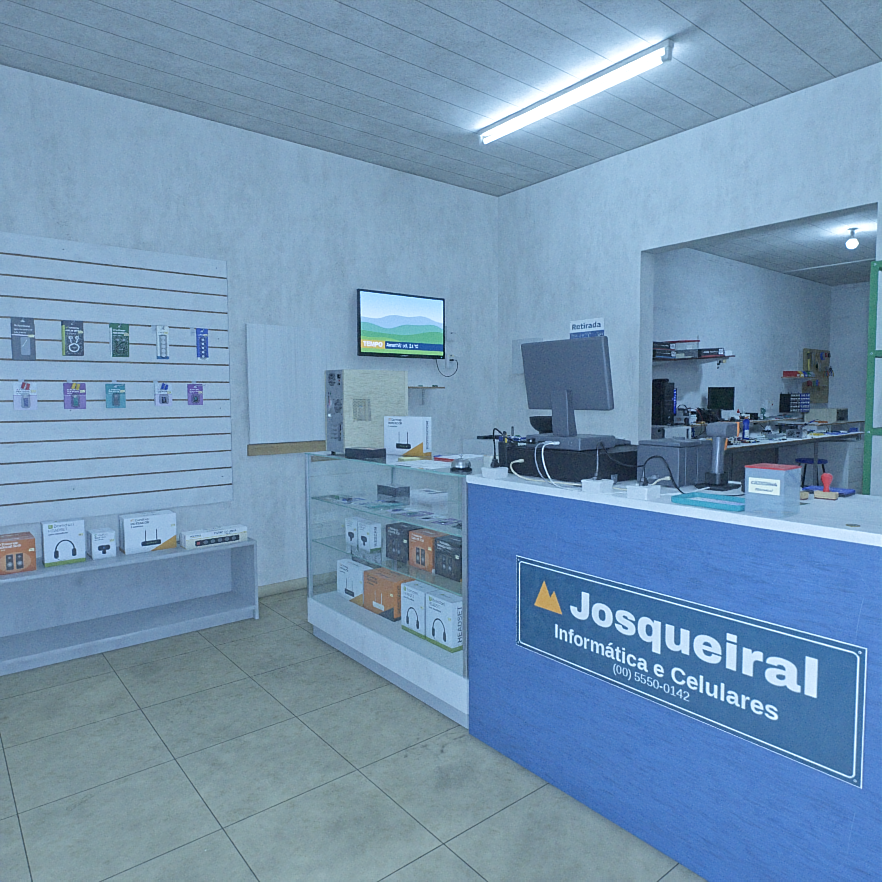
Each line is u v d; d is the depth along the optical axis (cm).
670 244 388.2
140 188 338.1
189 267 354.1
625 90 326.8
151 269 342.9
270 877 163.0
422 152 408.5
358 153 409.5
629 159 407.7
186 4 253.2
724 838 157.0
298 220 395.8
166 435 351.8
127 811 189.3
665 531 165.9
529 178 458.6
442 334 461.2
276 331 385.4
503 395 506.4
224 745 224.9
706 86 323.1
